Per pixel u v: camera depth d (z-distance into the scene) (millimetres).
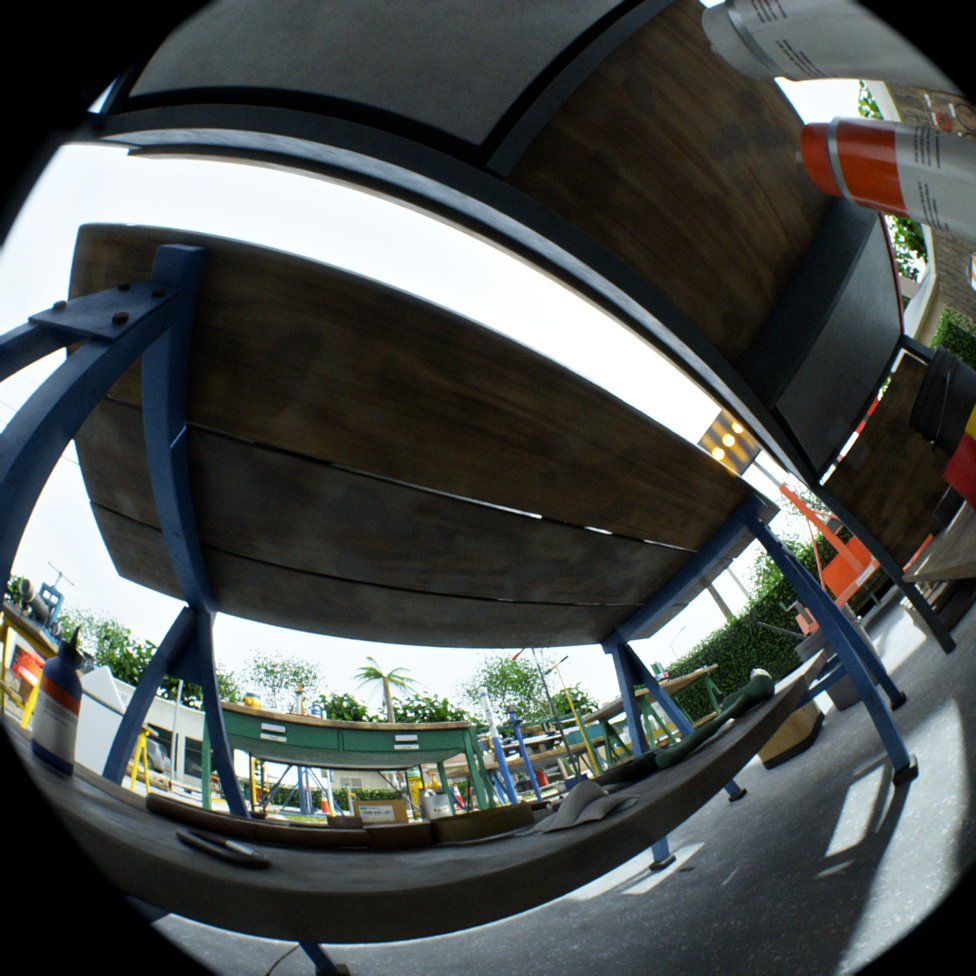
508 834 219
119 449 235
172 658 315
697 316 502
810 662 562
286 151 171
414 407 396
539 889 95
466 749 1457
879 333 515
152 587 388
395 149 178
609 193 341
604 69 199
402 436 415
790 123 240
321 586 536
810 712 790
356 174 244
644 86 221
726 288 477
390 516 489
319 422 363
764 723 300
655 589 940
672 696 3247
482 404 423
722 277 461
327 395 347
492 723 1829
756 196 360
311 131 133
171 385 219
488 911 74
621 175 324
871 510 669
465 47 116
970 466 153
